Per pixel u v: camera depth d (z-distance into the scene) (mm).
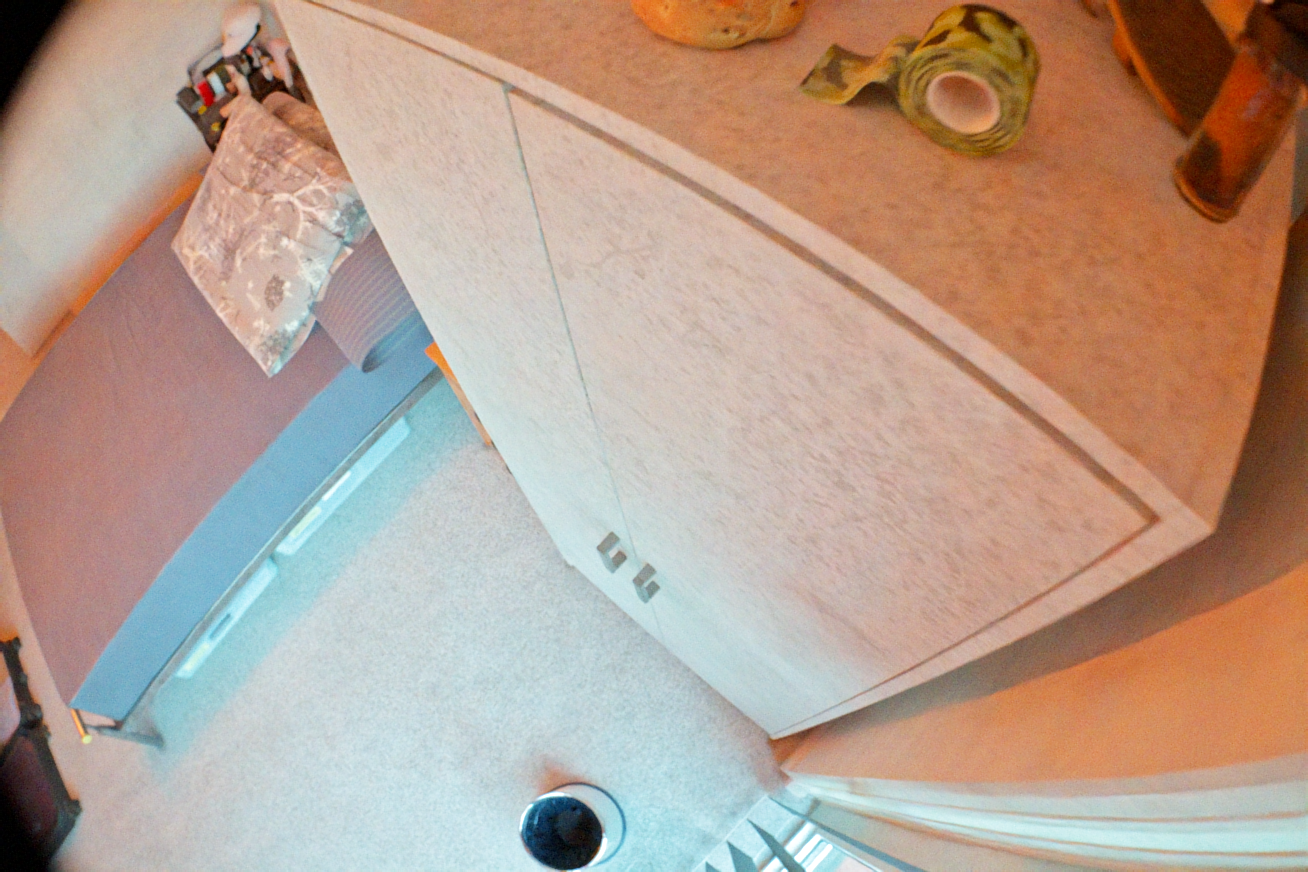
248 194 1686
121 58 1859
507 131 365
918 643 502
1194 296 248
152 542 1489
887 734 961
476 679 1882
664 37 313
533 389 764
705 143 276
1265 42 174
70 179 1999
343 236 1670
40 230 1980
